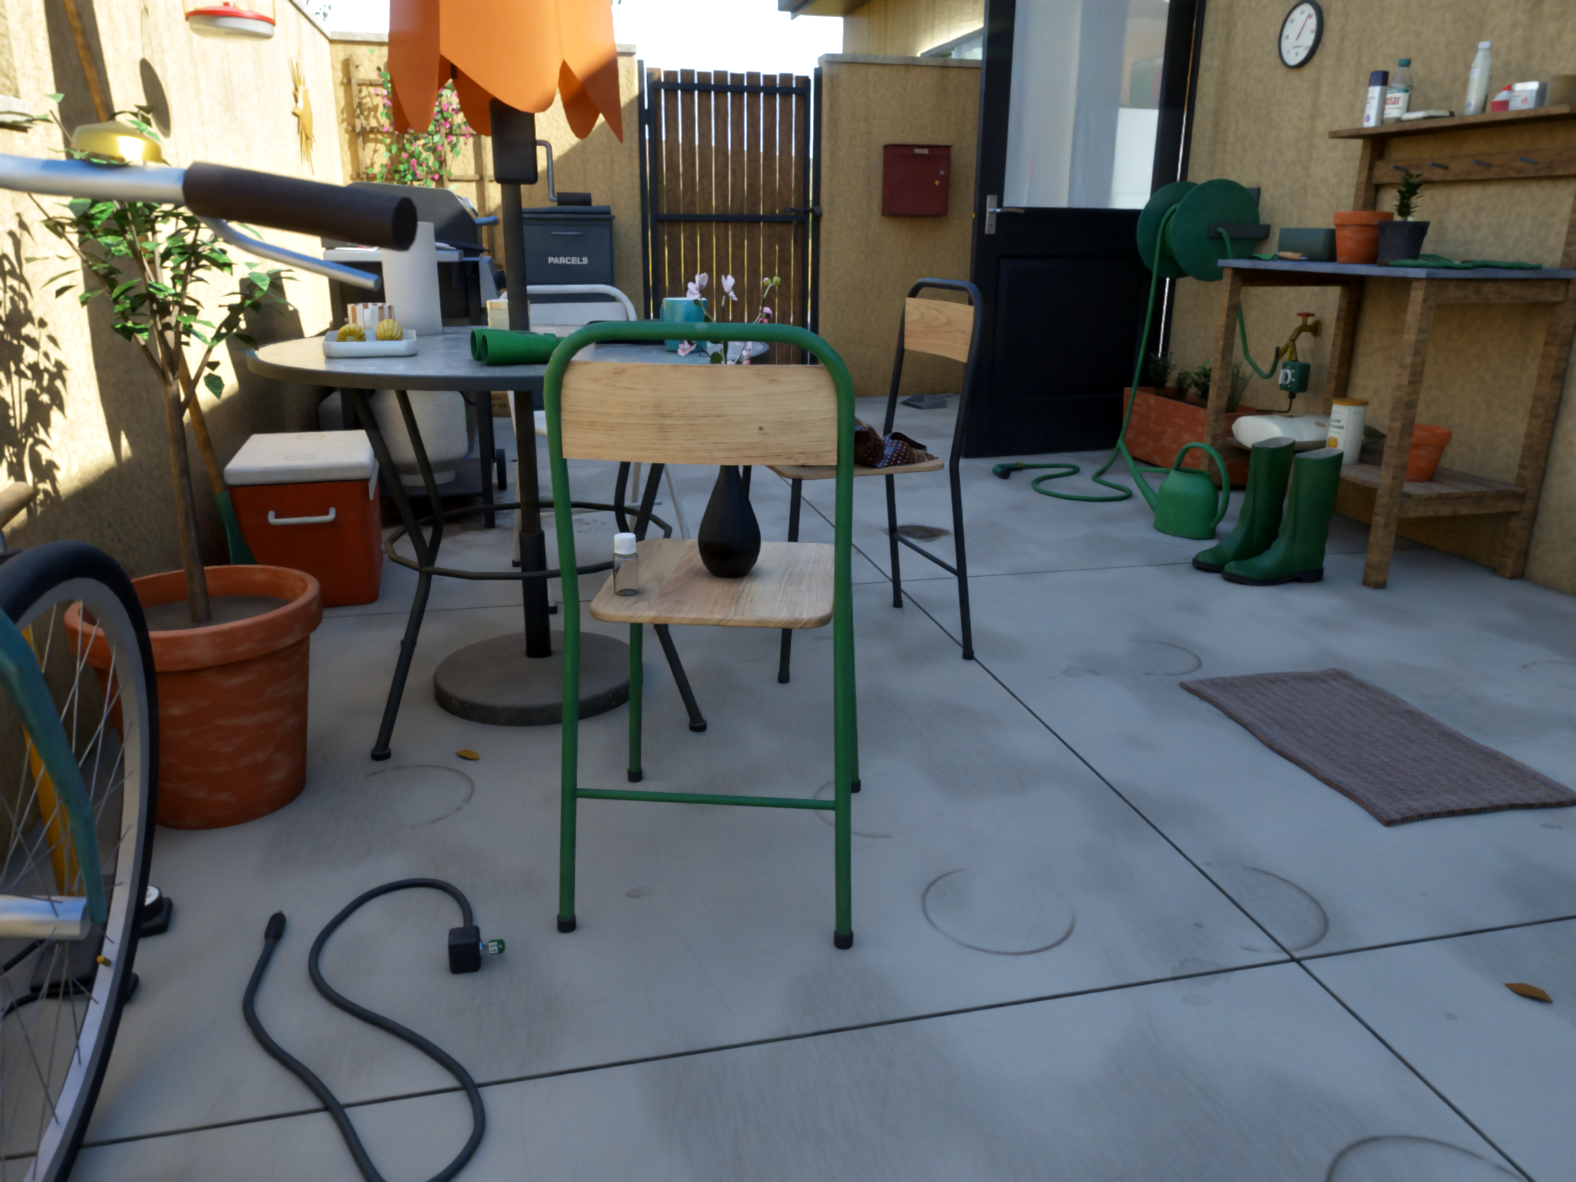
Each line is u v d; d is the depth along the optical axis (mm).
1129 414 4565
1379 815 1893
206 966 1497
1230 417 4184
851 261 6377
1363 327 3800
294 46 4567
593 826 1855
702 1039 1371
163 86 2777
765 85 6069
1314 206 3997
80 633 1063
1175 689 2432
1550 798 1956
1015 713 2304
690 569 1688
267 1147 1205
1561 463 3104
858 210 6302
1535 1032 1396
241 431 3335
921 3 7598
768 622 1484
